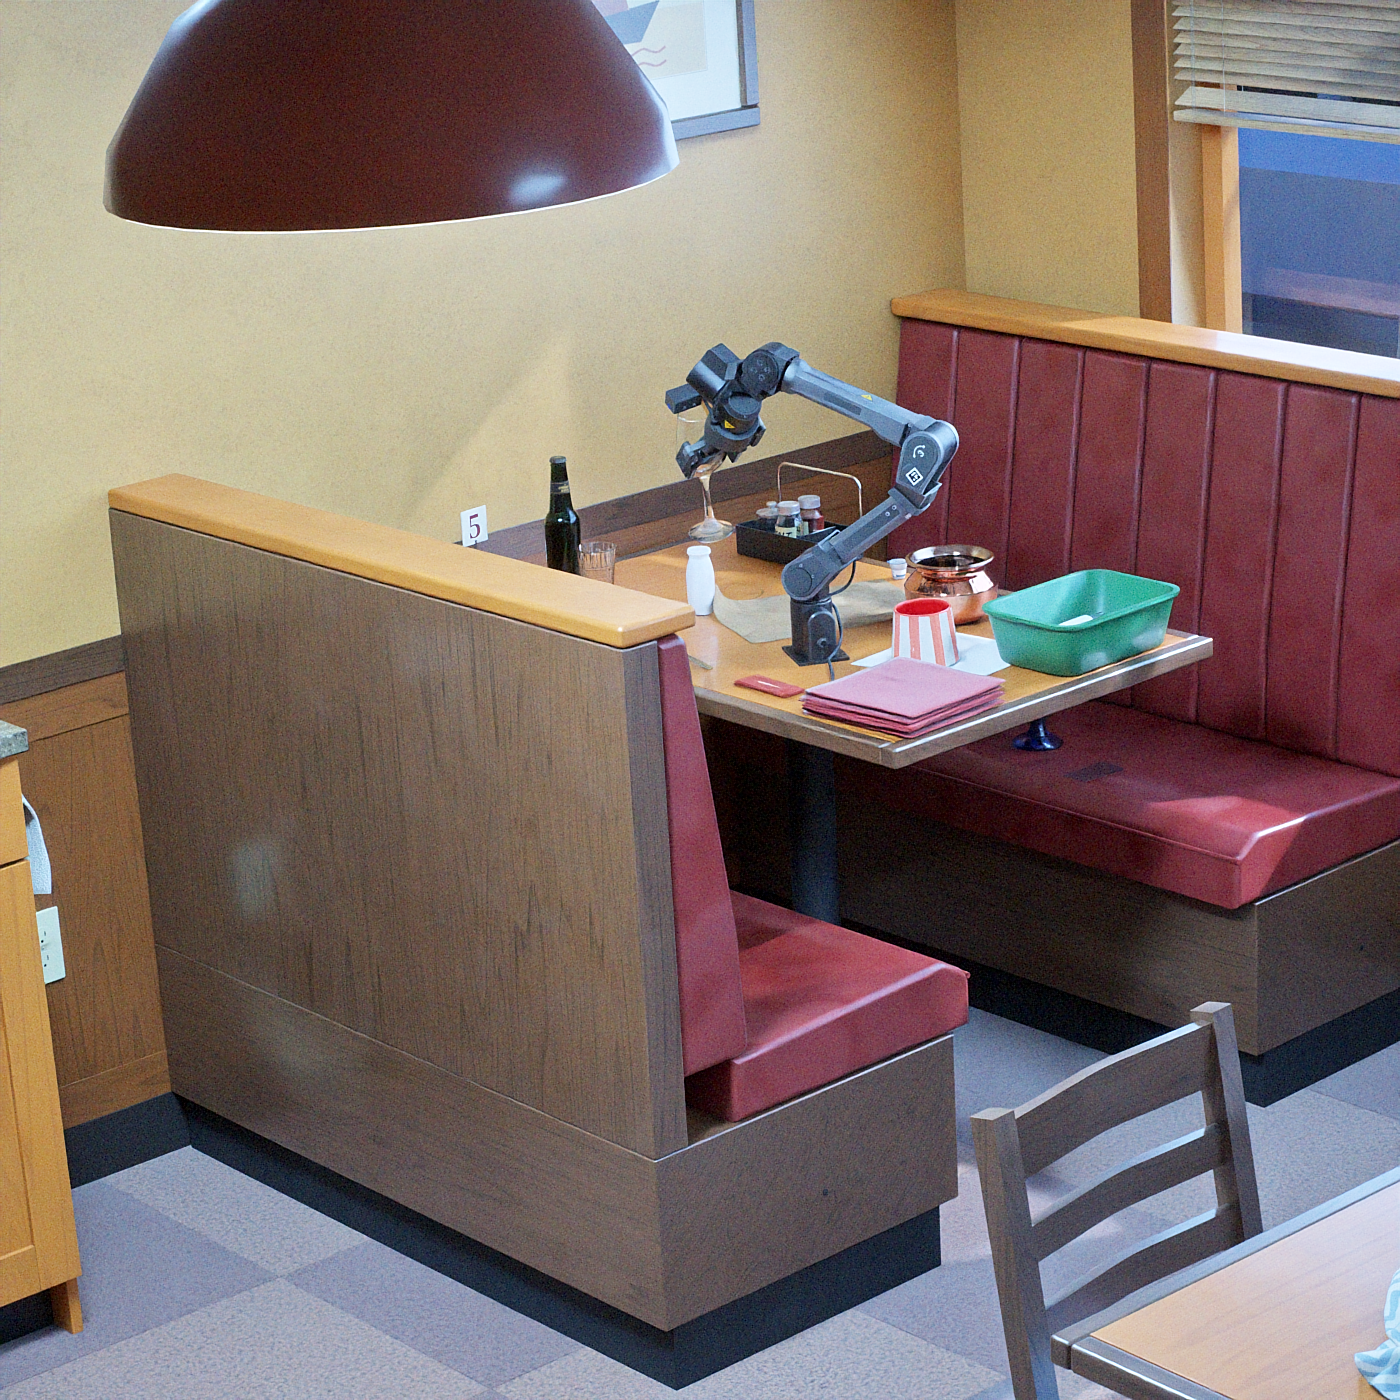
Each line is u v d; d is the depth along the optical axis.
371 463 5.696
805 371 5.316
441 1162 5.106
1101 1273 3.714
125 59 5.249
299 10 1.970
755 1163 4.840
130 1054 5.599
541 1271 4.980
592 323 5.945
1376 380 5.590
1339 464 5.686
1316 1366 3.235
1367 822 5.622
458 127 1.942
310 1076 5.323
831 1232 4.967
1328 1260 3.436
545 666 4.633
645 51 5.895
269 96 1.952
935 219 6.430
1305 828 5.517
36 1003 4.920
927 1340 4.934
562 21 2.007
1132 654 5.340
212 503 5.239
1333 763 5.777
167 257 5.366
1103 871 5.702
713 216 6.077
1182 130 6.078
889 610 5.651
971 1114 5.646
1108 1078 3.719
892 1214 5.044
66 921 5.472
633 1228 4.786
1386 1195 3.563
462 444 5.811
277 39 1.960
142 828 5.526
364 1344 5.018
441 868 4.926
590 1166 4.827
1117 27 6.084
